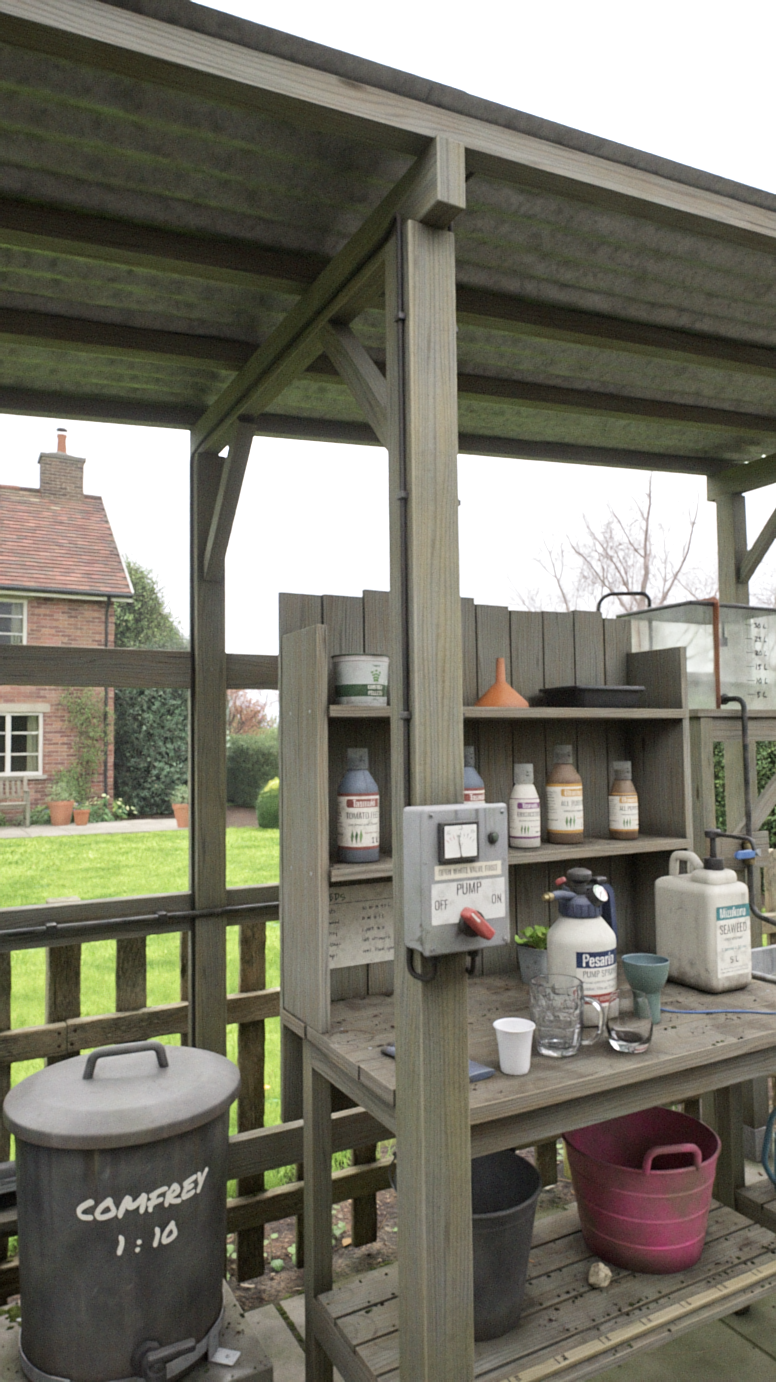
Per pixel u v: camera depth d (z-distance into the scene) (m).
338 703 1.811
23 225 1.311
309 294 1.546
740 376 2.337
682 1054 1.535
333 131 1.141
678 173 1.389
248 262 1.482
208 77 1.029
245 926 2.305
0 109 1.128
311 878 1.713
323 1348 1.688
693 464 3.061
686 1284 1.738
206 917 2.069
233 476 1.964
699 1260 1.816
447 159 1.168
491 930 1.078
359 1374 1.551
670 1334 1.598
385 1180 2.414
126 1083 1.467
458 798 1.179
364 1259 2.397
